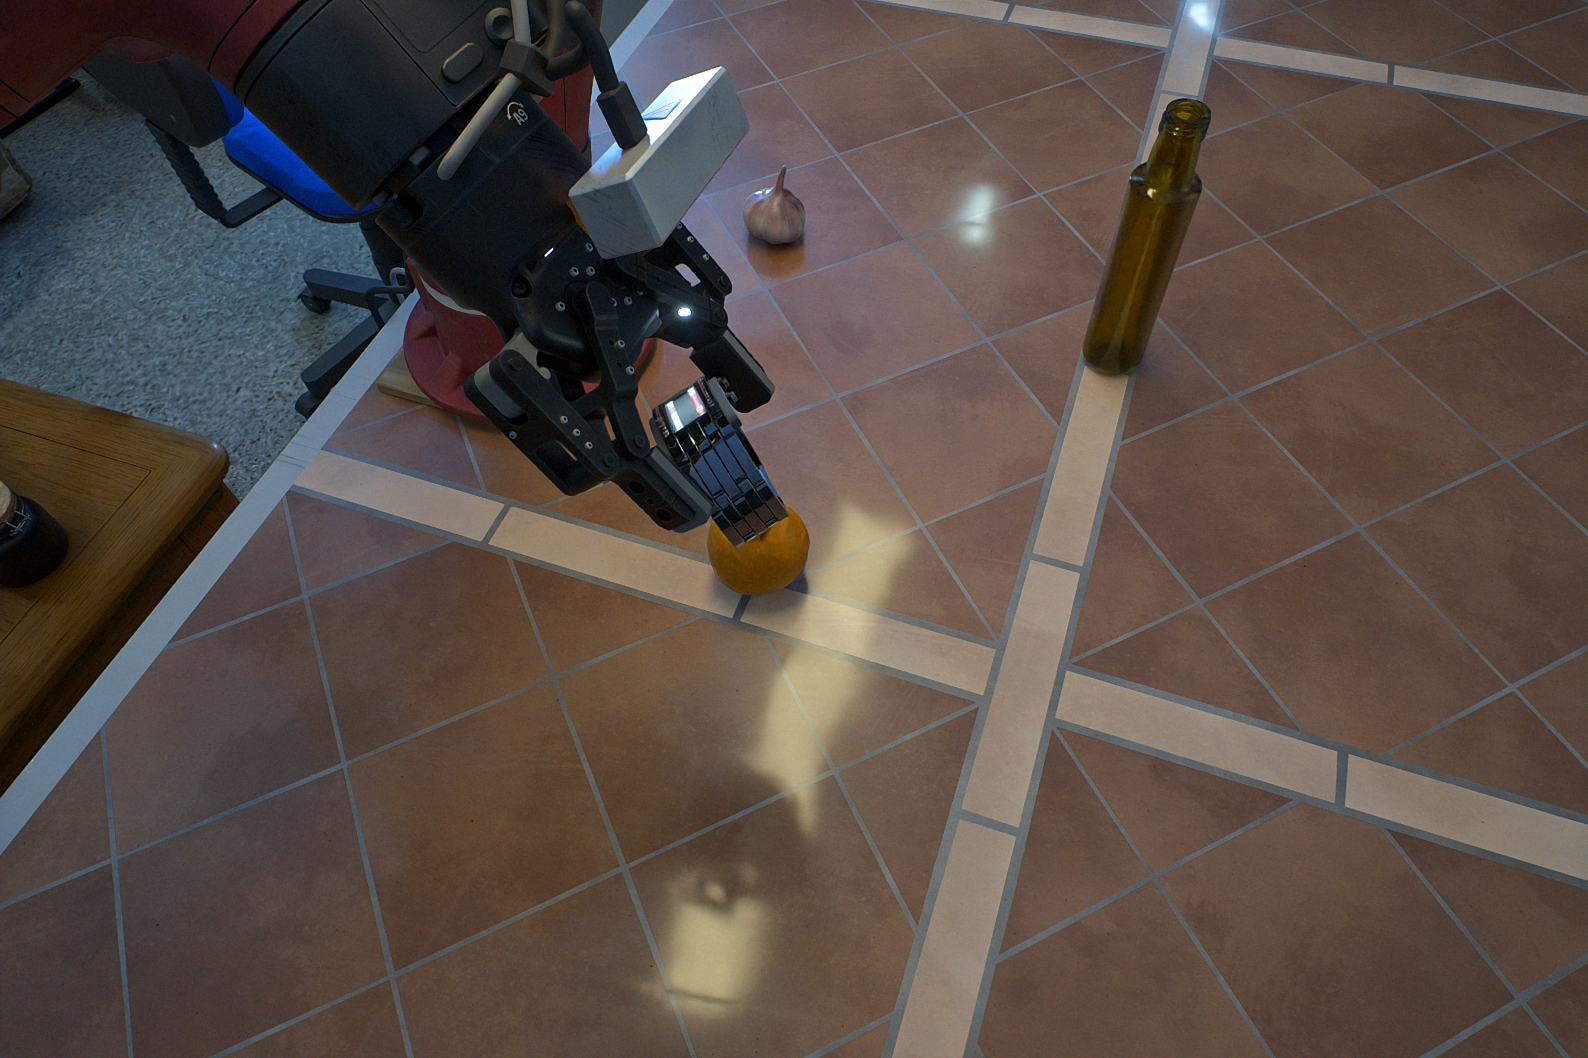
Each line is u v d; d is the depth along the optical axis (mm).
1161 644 699
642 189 323
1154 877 612
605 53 324
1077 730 665
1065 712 673
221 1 320
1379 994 573
